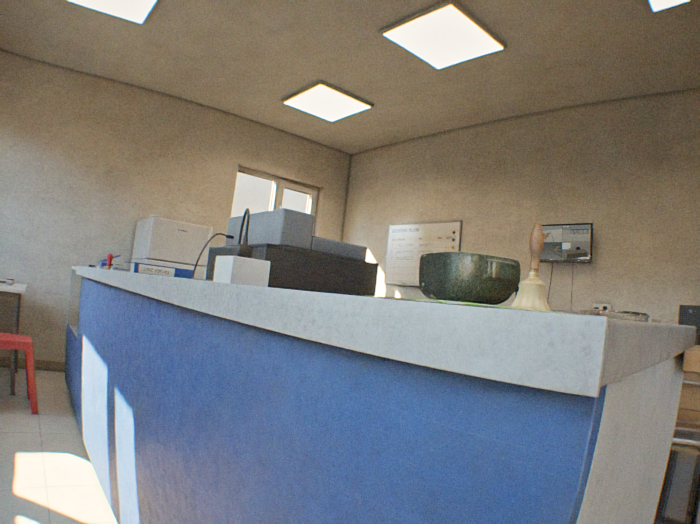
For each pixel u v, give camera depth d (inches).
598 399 9.21
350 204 207.25
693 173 97.11
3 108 110.31
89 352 62.71
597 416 9.30
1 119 110.22
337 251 43.72
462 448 11.72
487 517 10.65
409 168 181.52
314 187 202.35
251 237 43.52
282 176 188.83
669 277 101.07
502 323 9.96
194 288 24.17
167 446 29.59
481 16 91.50
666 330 13.84
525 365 9.36
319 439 16.43
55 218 125.86
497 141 150.26
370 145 195.52
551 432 9.84
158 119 149.36
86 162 132.30
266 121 176.30
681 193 99.84
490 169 151.47
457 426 11.98
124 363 41.63
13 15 91.48
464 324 10.76
